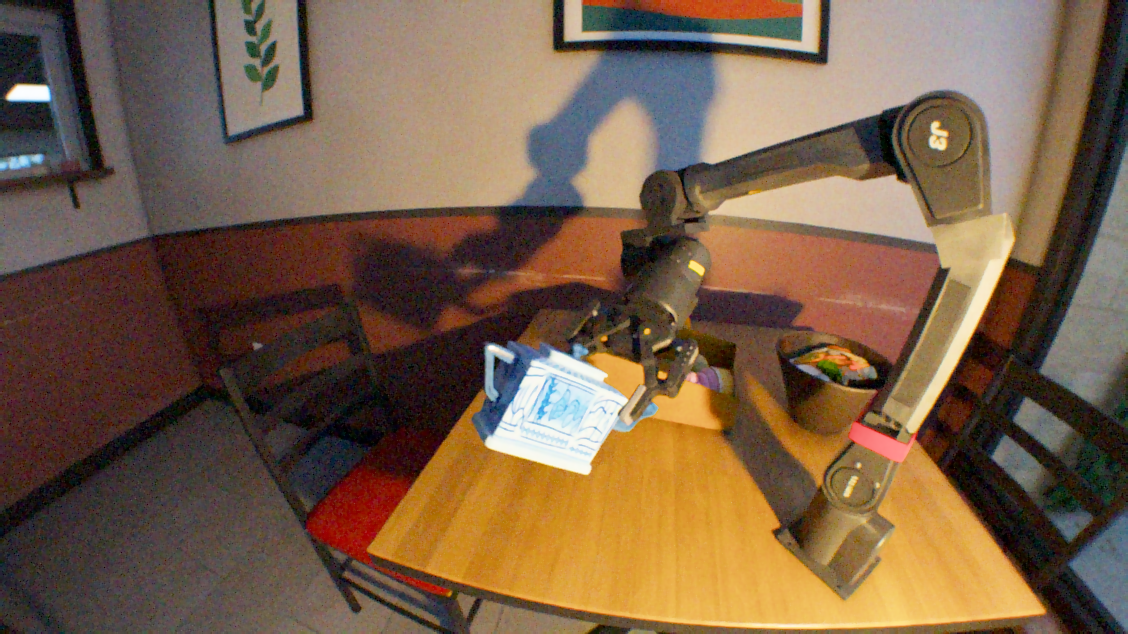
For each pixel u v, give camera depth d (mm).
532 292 1105
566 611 316
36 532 822
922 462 439
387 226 1113
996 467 578
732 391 579
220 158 1138
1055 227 590
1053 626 439
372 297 1235
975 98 614
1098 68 421
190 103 1063
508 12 795
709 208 383
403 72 905
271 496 1241
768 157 297
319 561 1020
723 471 471
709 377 579
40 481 922
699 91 795
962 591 259
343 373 860
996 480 572
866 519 287
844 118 734
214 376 1715
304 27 871
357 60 908
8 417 825
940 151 174
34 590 647
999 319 767
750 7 673
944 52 596
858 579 297
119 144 1158
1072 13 436
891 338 917
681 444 526
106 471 1183
